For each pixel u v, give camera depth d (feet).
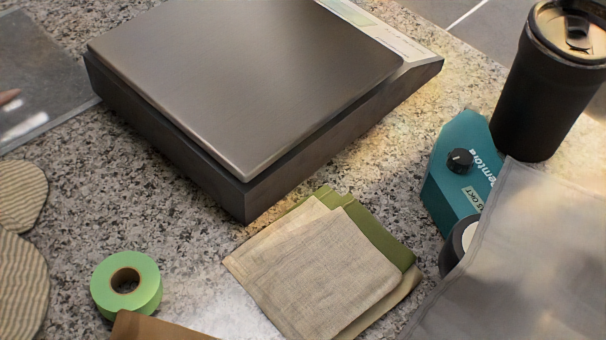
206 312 1.673
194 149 1.758
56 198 1.874
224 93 1.828
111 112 2.100
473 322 1.648
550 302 1.696
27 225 1.789
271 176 1.727
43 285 1.682
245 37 1.987
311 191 1.940
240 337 1.634
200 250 1.789
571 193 1.864
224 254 1.785
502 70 2.335
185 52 1.928
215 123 1.753
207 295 1.704
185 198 1.899
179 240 1.806
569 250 1.714
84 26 2.363
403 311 1.705
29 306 1.642
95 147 2.003
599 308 1.731
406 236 1.856
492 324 1.646
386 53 1.975
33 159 1.960
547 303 1.690
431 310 1.676
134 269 1.661
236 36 1.988
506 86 1.941
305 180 1.966
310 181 1.964
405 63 2.029
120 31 1.973
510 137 1.993
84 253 1.763
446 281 1.653
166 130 1.818
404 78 2.032
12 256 1.727
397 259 1.741
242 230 1.839
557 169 2.049
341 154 2.040
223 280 1.734
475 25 7.167
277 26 2.029
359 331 1.635
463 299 1.646
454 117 1.993
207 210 1.876
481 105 2.214
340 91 1.859
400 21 2.483
